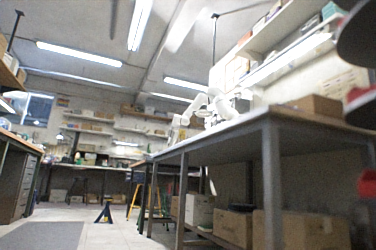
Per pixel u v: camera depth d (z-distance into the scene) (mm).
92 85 5548
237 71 2222
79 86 5493
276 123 793
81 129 5080
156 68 4062
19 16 3201
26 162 2481
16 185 2388
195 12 2696
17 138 1945
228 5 2862
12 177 2390
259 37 1677
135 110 5644
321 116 848
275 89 1681
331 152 1198
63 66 4694
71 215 3136
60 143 4934
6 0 3009
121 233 2237
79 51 4039
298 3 1354
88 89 5560
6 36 3795
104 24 3353
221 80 2532
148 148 5658
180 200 1464
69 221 2675
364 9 604
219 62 2657
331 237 871
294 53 1350
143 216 2294
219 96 1714
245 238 1115
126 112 5628
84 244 1780
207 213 1696
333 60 1270
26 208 2776
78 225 2477
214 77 2719
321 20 1194
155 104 6158
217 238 1418
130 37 3525
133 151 5655
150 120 6003
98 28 3450
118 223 2760
